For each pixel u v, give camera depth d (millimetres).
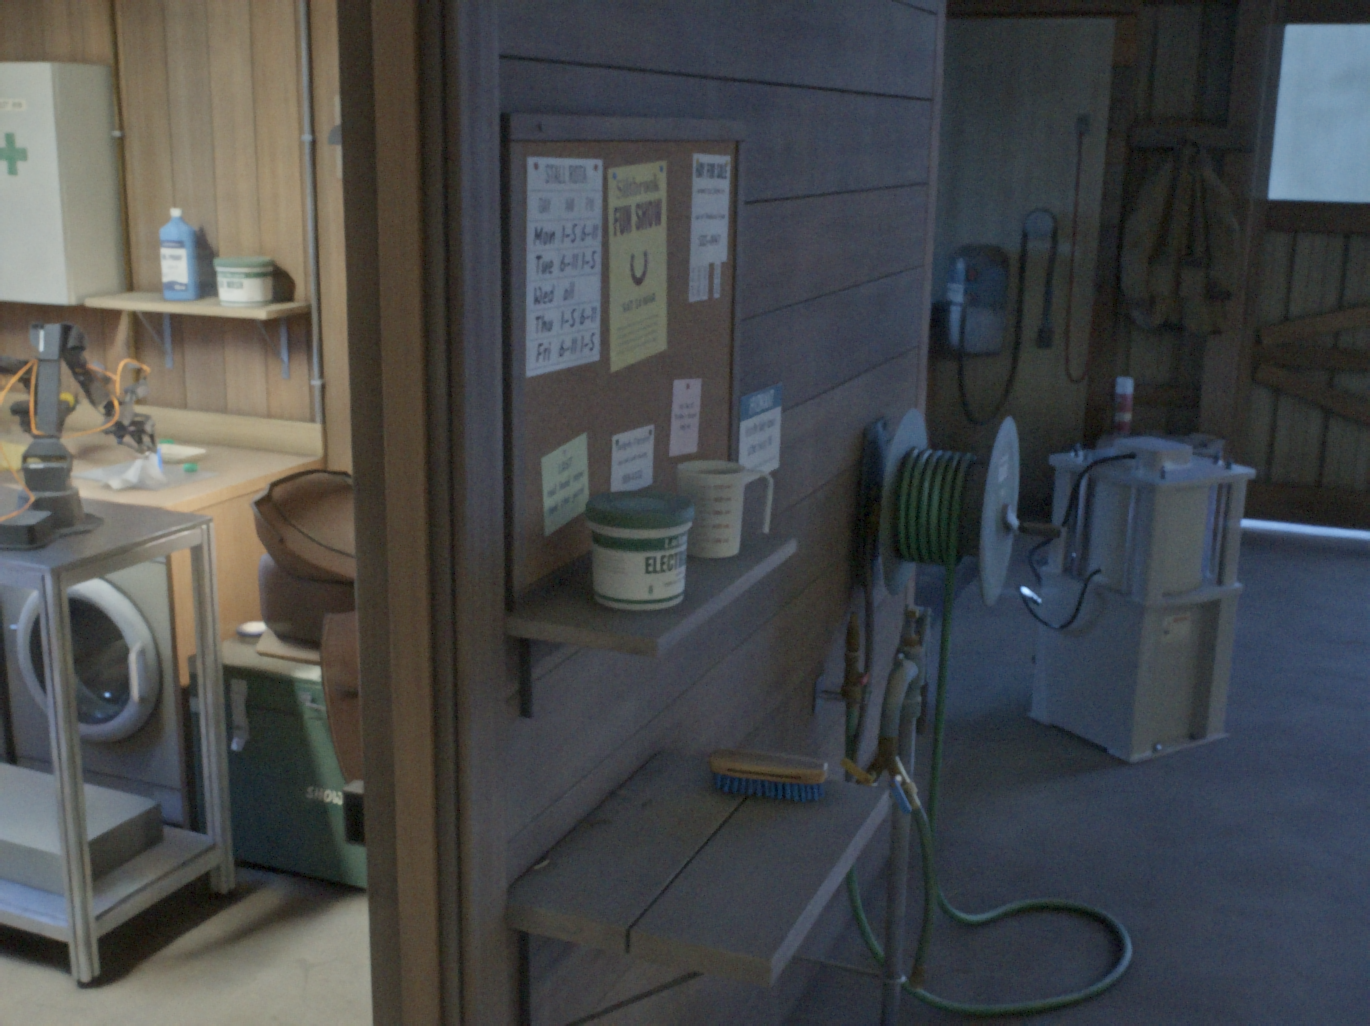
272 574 2427
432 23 1570
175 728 3964
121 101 4308
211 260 4311
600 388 2003
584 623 1795
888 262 3325
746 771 2192
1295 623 5949
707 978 2703
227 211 4255
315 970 3387
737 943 1803
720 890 1929
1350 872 3927
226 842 3664
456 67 1581
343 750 2397
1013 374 7275
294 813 3725
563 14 1822
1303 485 7339
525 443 1825
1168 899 3773
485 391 1706
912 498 3240
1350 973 3448
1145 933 3610
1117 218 7088
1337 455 7253
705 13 2226
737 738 2715
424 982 1831
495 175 1675
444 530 1697
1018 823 4177
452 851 1789
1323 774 4534
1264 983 3402
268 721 3693
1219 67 6986
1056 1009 3289
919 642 2864
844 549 3242
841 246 2985
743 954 1780
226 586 3973
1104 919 3647
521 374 1785
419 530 1694
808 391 2885
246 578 4046
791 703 3004
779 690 2918
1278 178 7088
